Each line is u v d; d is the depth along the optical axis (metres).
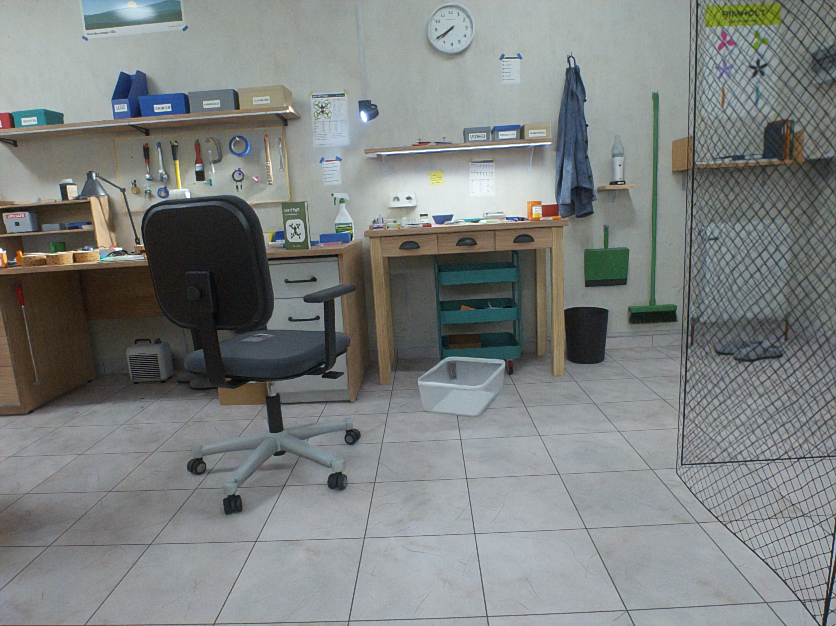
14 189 3.091
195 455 1.885
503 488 1.679
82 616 1.212
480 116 2.956
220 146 2.968
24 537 1.543
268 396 1.868
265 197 3.043
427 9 2.859
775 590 1.164
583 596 1.193
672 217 3.033
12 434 2.357
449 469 1.824
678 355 2.954
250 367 1.626
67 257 2.440
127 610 1.226
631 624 1.102
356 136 2.992
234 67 2.938
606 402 2.338
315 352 1.716
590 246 3.075
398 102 2.953
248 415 2.440
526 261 3.100
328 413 2.408
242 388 2.568
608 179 3.003
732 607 1.126
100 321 3.228
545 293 3.050
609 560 1.308
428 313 3.171
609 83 2.907
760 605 1.125
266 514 1.609
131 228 3.118
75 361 2.986
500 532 1.452
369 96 2.950
